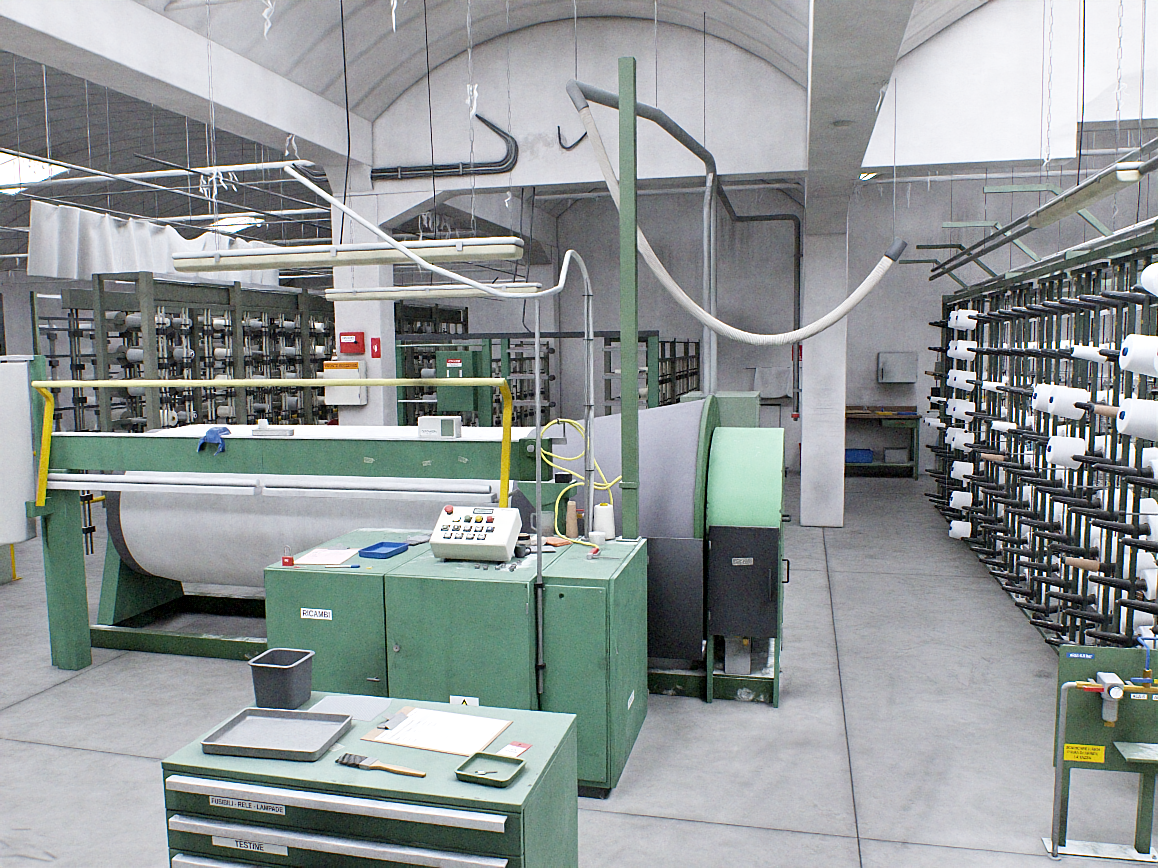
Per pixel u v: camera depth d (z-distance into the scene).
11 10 4.168
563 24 7.306
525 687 3.578
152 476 4.962
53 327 9.155
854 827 3.439
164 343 7.218
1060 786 3.160
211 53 5.629
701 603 4.411
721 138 7.104
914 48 6.706
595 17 7.240
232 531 5.273
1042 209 4.919
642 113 5.397
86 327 9.975
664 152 7.219
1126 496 4.356
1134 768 3.165
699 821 3.506
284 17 5.890
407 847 2.017
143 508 5.405
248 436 4.845
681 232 13.250
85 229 7.713
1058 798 3.166
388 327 8.103
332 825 2.063
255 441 4.849
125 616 5.840
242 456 4.877
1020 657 5.276
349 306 7.998
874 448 12.910
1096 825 3.405
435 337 9.557
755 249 13.026
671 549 4.420
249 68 6.025
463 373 9.422
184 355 7.458
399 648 3.690
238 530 5.261
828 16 3.692
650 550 4.445
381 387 8.004
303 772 2.101
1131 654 3.132
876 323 12.735
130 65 4.942
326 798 2.038
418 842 2.014
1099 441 5.143
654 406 9.059
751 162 7.069
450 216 10.309
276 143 6.849
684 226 13.231
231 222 23.223
